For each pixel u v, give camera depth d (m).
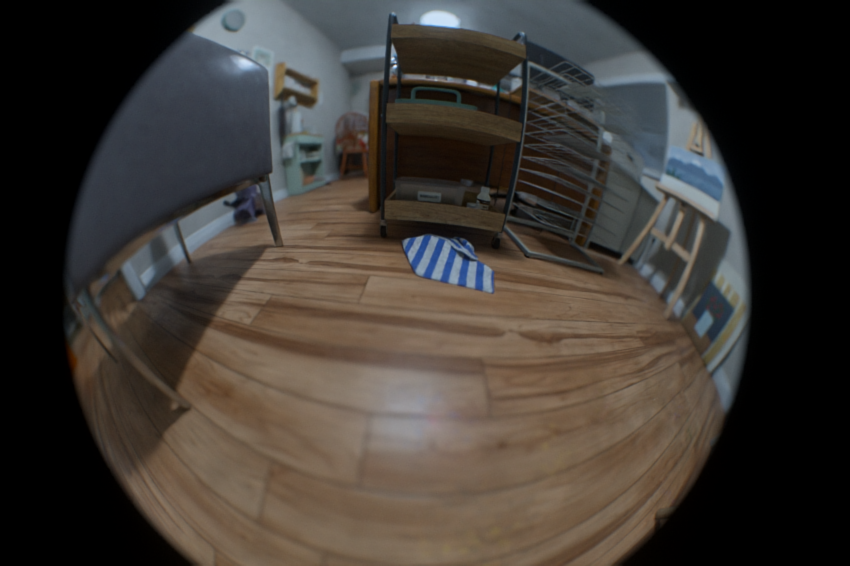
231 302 0.401
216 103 0.129
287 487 0.138
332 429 0.221
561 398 0.250
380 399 0.267
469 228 0.872
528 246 0.778
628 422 0.162
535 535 0.075
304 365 0.299
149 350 0.203
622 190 0.604
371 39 1.025
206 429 0.155
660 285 0.619
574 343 0.348
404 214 0.621
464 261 0.586
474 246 0.708
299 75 0.887
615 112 0.229
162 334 0.260
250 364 0.279
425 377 0.300
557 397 0.253
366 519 0.125
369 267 0.551
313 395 0.259
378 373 0.302
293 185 1.571
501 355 0.334
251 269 0.531
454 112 0.388
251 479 0.128
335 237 0.719
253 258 0.591
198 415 0.166
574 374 0.285
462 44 0.222
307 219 0.924
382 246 0.661
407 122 0.424
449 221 0.622
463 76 0.446
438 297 0.460
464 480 0.171
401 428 0.233
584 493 0.100
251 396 0.232
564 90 0.290
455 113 0.390
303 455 0.182
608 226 0.793
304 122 1.447
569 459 0.159
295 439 0.198
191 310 0.355
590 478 0.116
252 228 0.878
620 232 0.784
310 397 0.255
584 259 0.773
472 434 0.224
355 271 0.532
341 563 0.062
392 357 0.328
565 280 0.571
